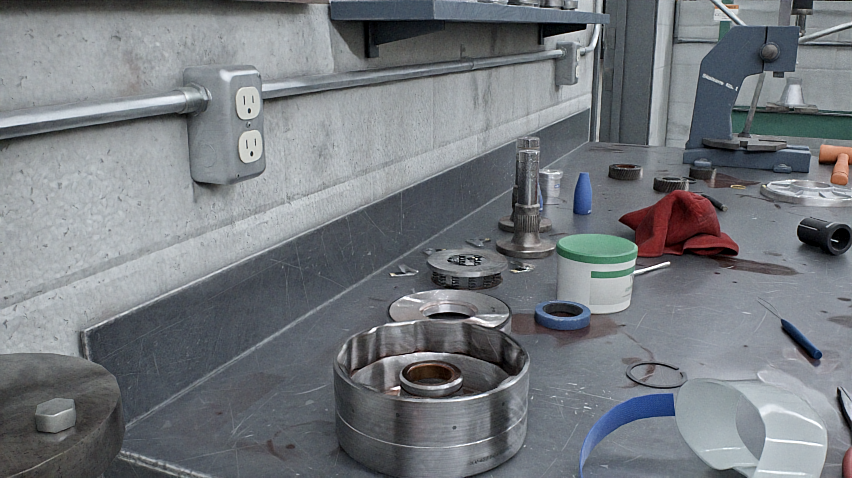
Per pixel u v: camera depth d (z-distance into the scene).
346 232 0.944
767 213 1.362
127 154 0.612
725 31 3.491
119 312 0.622
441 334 0.684
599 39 2.198
